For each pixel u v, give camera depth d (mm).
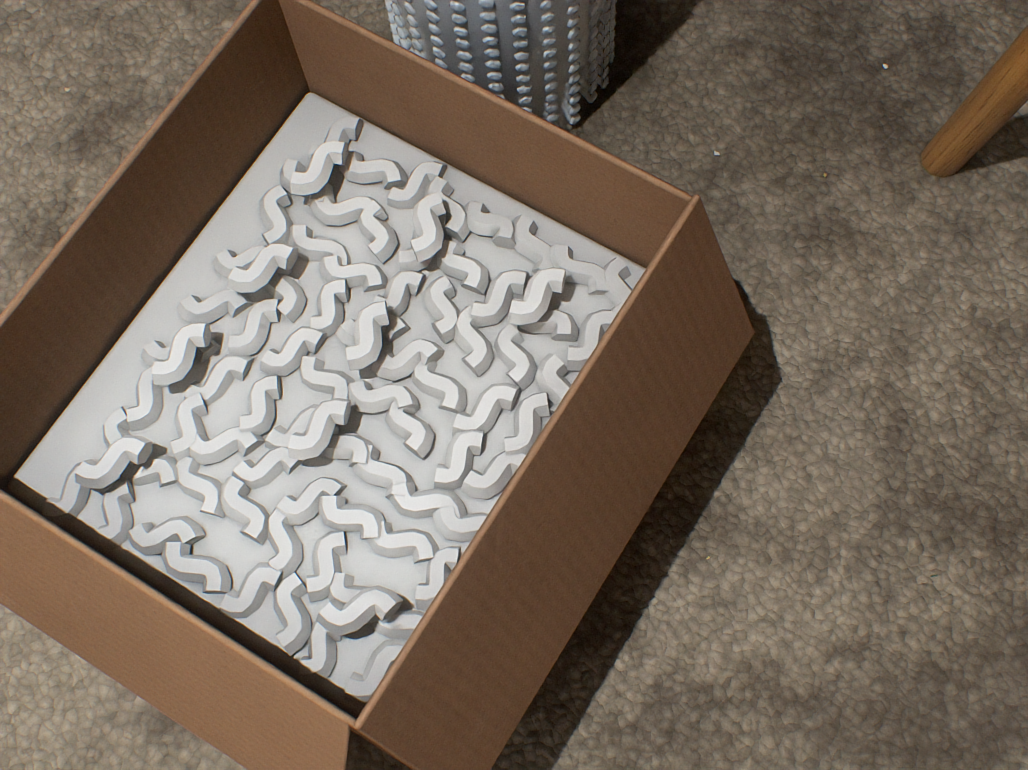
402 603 693
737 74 958
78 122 968
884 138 935
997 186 918
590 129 947
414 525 707
